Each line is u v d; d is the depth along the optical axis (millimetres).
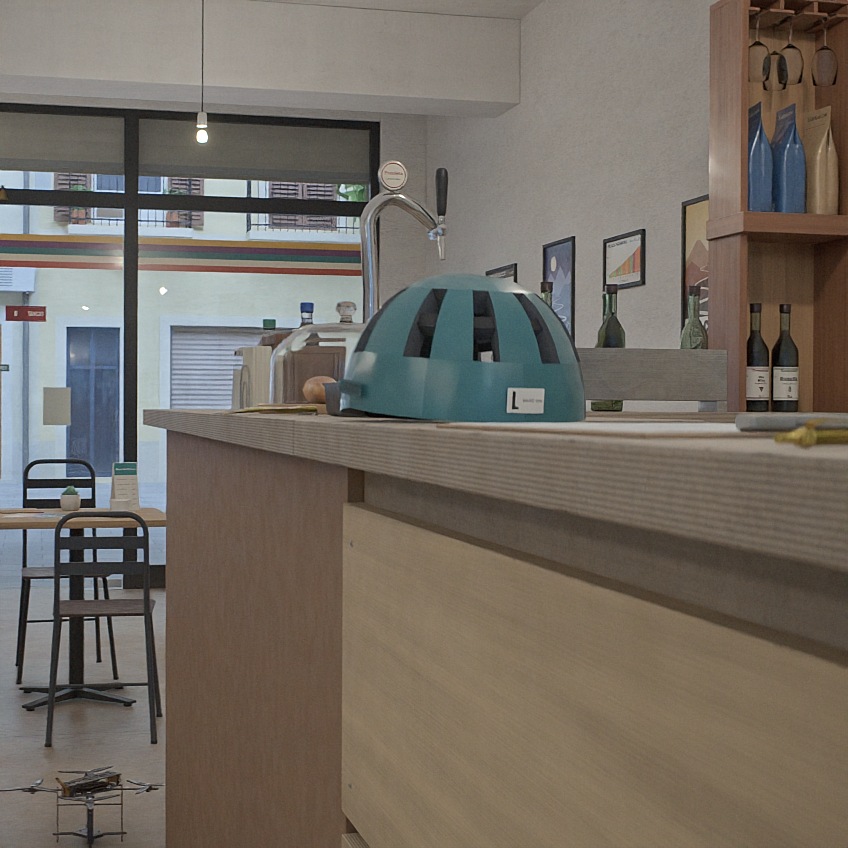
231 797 2598
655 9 6297
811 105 4339
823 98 4293
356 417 1856
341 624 1666
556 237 7495
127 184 9552
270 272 9808
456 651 1189
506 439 886
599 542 954
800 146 4135
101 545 5221
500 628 1076
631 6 6552
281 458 2075
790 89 4322
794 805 658
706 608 793
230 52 7677
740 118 4078
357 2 7733
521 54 8041
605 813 877
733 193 4119
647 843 817
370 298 3844
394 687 1393
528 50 7927
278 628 2097
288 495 2017
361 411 1478
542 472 823
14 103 9377
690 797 763
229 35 7674
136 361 9581
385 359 1386
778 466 561
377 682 1463
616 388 3896
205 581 2999
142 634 7711
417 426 1161
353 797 1572
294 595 1968
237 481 2526
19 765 4907
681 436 777
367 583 1508
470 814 1149
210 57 7652
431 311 1407
